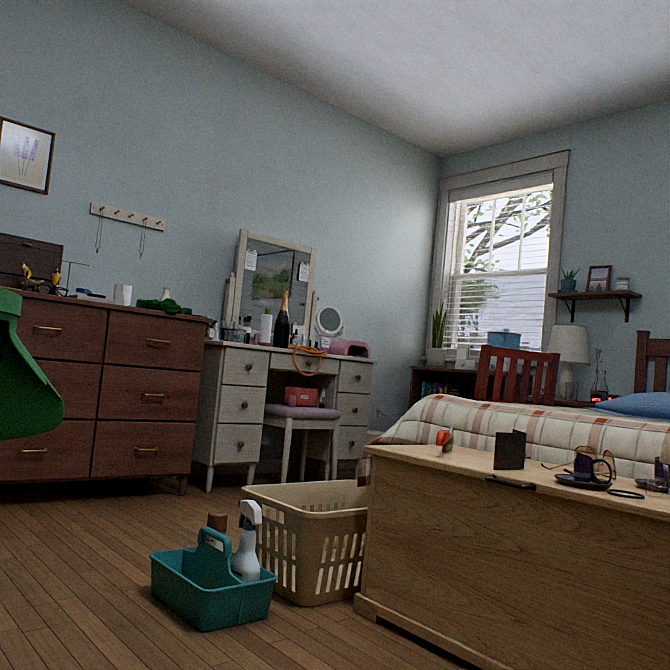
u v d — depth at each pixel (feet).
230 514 8.656
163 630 4.779
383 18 9.957
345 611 5.510
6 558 6.041
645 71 10.800
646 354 11.324
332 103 13.272
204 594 4.802
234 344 9.990
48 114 9.493
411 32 10.281
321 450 11.682
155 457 9.094
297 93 12.703
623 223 12.093
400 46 10.745
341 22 10.183
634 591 3.790
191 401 9.473
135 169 10.430
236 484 10.855
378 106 13.205
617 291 11.435
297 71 11.997
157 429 9.108
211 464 9.865
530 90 11.872
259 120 12.089
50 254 8.632
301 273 12.460
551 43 10.213
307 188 12.919
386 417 14.630
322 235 13.214
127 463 8.812
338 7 9.774
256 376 10.345
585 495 4.009
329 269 13.362
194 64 11.132
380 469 5.514
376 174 14.276
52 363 8.111
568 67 10.910
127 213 10.296
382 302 14.477
